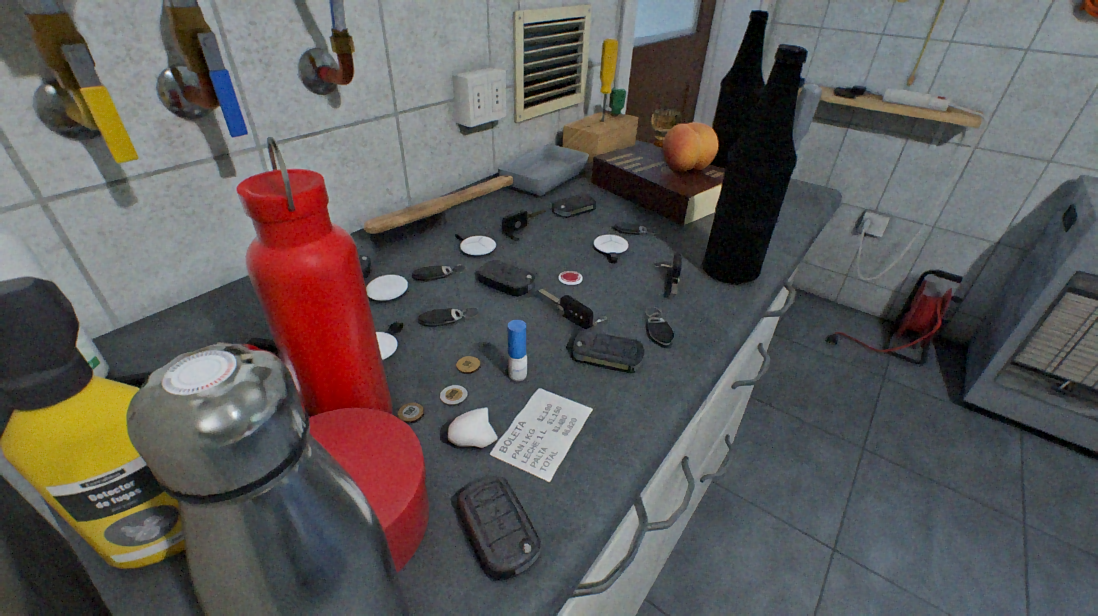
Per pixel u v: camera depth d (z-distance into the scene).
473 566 0.353
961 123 1.582
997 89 1.624
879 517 1.391
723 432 1.099
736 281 0.659
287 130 0.614
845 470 1.515
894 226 1.977
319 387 0.386
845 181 2.008
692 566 1.262
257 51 0.556
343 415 0.380
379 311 0.589
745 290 0.655
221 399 0.141
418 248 0.713
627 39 1.124
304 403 0.402
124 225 0.518
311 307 0.344
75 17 0.434
